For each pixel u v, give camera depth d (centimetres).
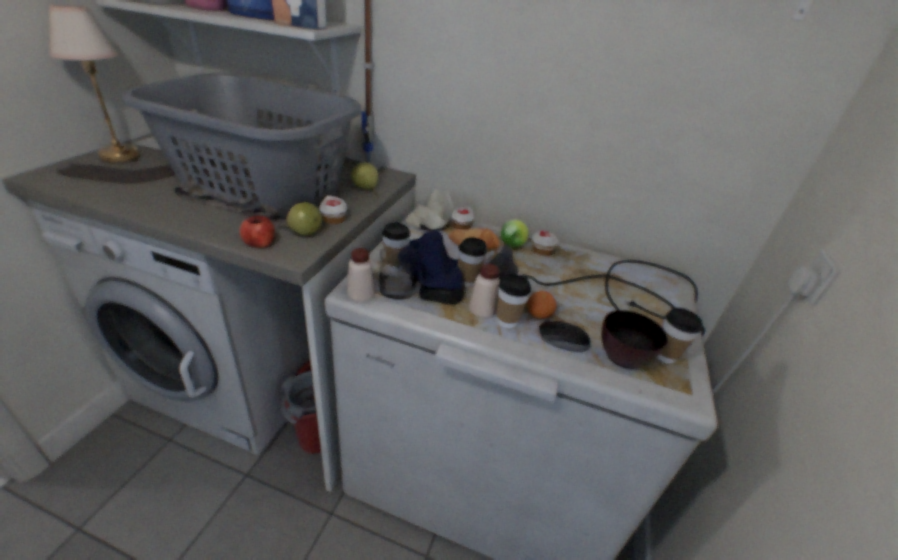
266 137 91.0
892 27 86.5
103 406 159.4
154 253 110.6
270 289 133.3
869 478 62.2
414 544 136.0
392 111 132.2
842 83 93.4
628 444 87.0
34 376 135.4
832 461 70.0
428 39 117.9
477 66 117.1
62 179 116.7
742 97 100.6
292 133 92.0
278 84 122.1
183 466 149.7
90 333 148.7
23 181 114.0
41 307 131.9
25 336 129.9
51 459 146.3
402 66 124.1
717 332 128.7
